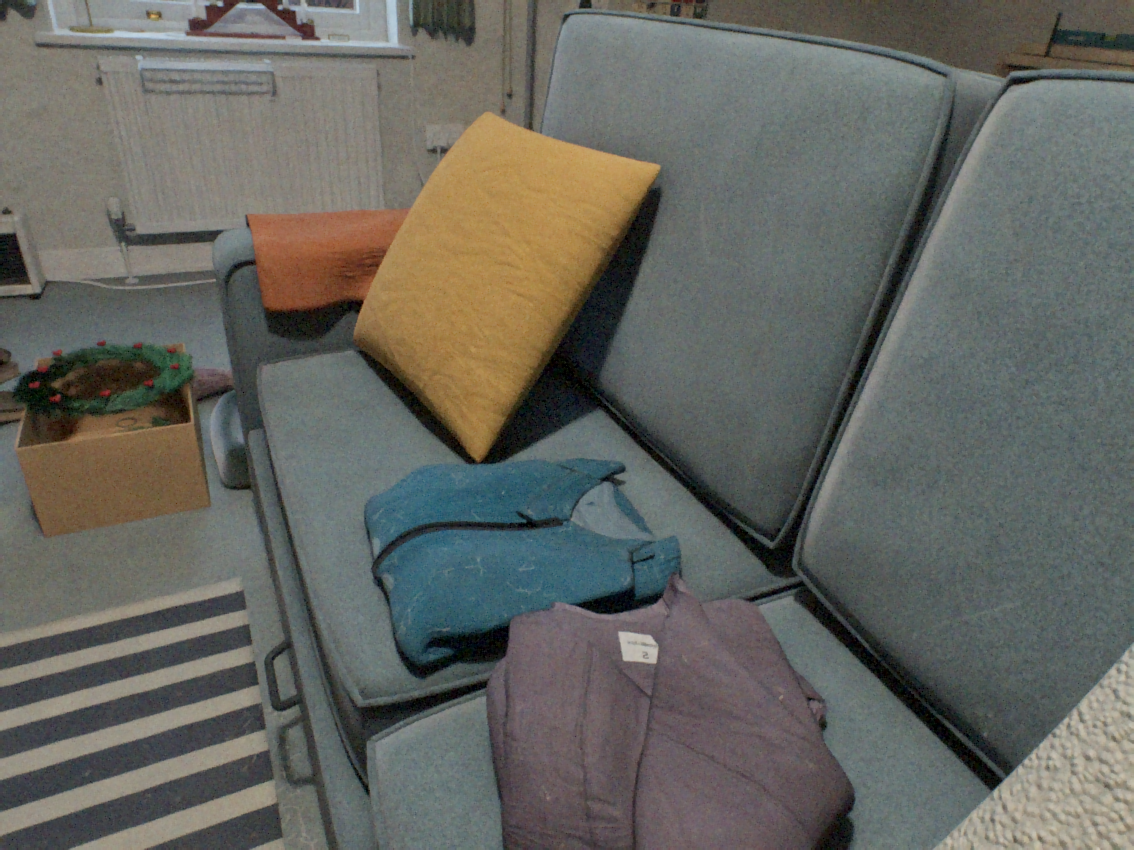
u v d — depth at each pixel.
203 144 2.559
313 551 0.864
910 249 0.703
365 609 0.780
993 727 0.615
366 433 1.073
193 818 1.026
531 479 0.912
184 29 2.587
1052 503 0.574
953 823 0.615
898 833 0.604
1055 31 2.764
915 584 0.669
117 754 1.101
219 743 1.125
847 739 0.672
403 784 0.621
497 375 0.978
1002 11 3.315
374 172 2.828
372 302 1.174
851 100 0.712
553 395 1.211
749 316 0.847
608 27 1.073
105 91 2.383
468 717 0.680
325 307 1.260
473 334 0.987
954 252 0.640
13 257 2.502
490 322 0.979
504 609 0.729
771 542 0.854
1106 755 0.411
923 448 0.664
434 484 0.867
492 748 0.600
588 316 1.150
